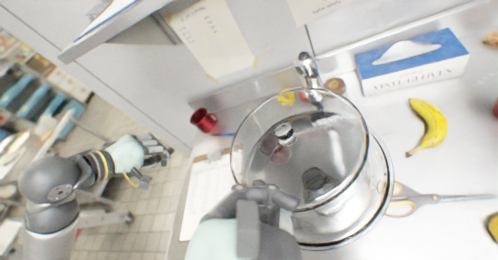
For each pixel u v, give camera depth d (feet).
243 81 2.883
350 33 2.253
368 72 2.102
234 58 2.582
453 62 1.820
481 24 2.010
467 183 1.493
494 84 1.760
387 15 2.084
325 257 1.629
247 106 3.029
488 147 1.551
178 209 2.554
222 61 2.628
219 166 2.615
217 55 2.564
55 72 14.329
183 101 3.287
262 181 0.912
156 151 1.568
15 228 5.032
